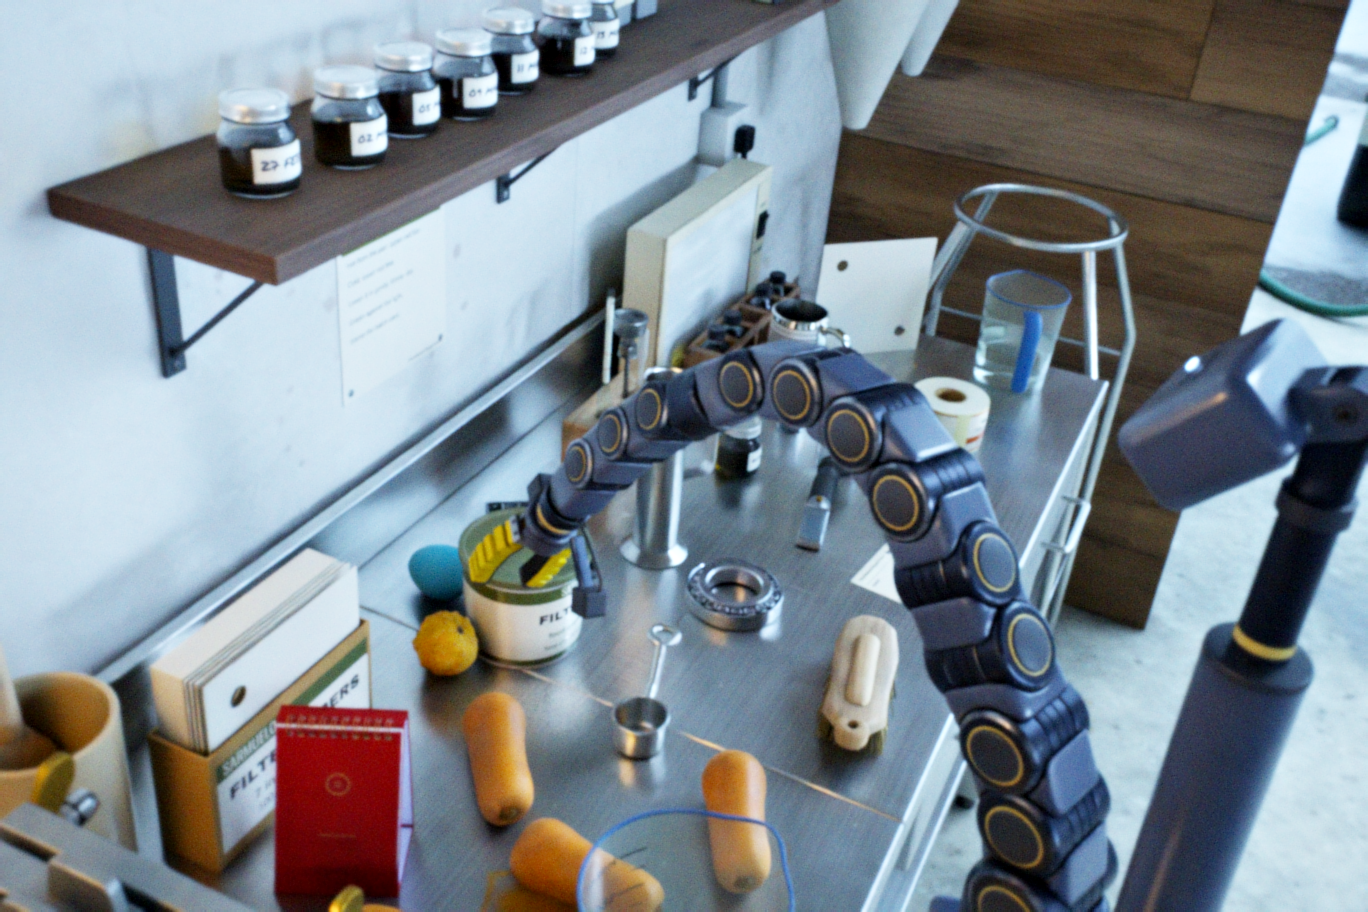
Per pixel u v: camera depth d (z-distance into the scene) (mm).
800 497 1722
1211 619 3078
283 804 1105
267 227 1010
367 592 1481
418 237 1501
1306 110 2445
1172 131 2554
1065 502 2077
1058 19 2554
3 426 1064
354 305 1428
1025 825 874
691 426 1039
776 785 1284
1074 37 2555
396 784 1105
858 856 1219
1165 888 754
